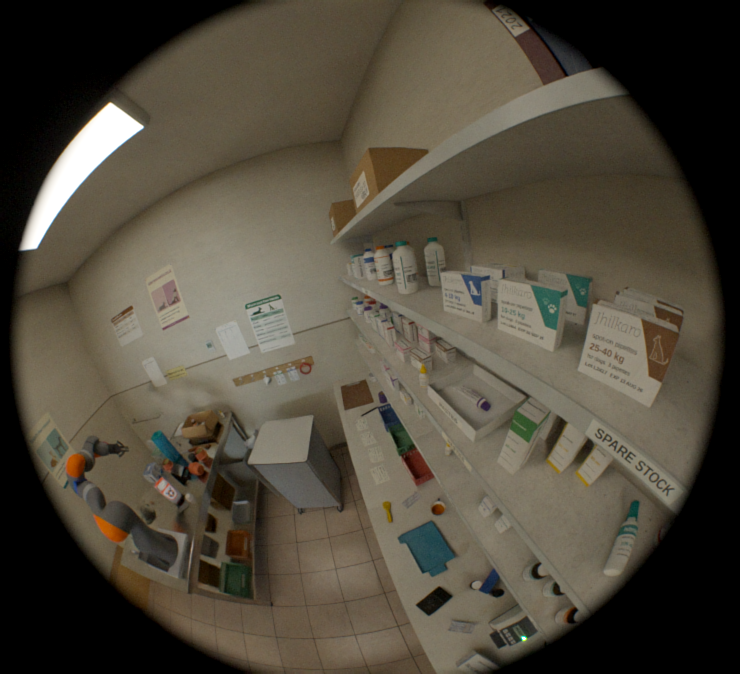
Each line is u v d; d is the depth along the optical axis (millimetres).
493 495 260
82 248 527
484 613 197
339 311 1647
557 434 306
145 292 1094
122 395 1215
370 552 1052
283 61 297
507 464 288
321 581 824
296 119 776
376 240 1218
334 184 1294
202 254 1190
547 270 263
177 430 1395
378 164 434
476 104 240
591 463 178
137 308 1098
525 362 193
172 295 1198
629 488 105
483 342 254
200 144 623
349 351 1786
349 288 1606
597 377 126
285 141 991
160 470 906
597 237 179
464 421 396
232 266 1299
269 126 759
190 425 1380
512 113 77
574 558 82
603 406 101
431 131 417
